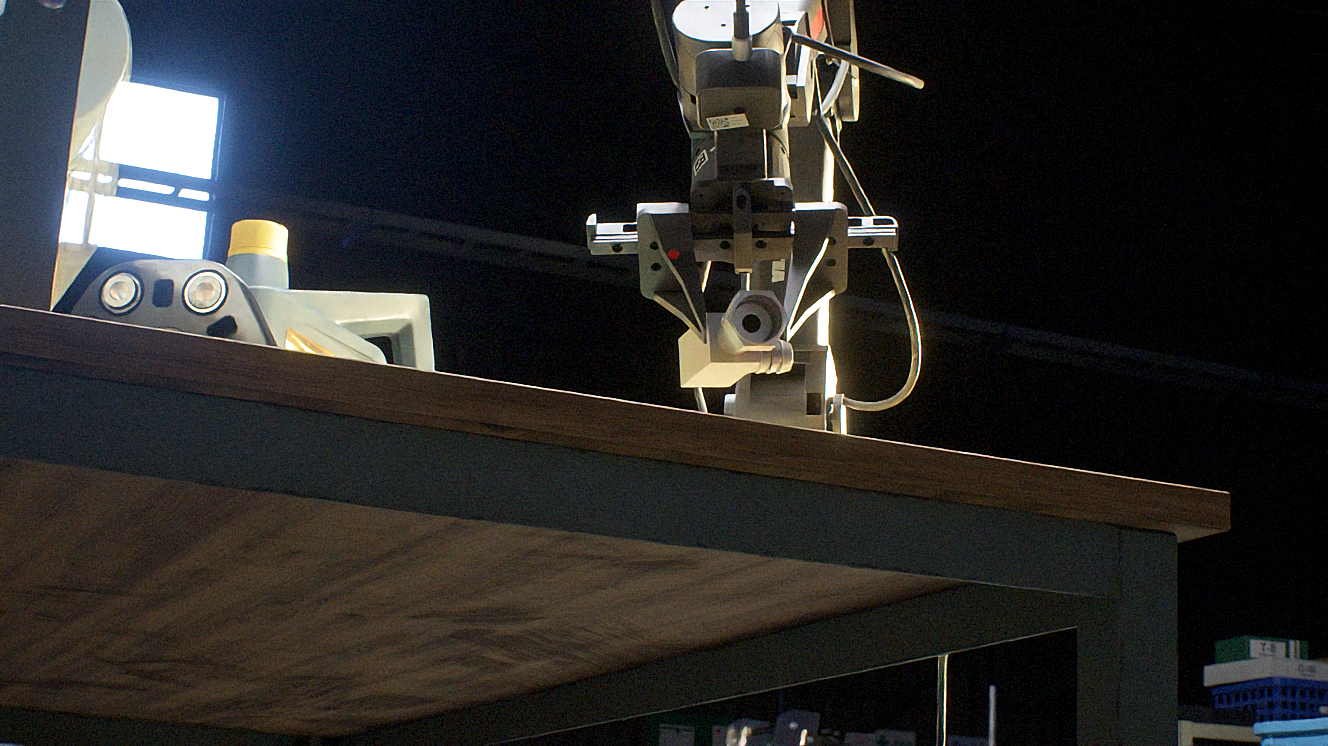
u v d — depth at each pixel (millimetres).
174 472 985
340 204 11115
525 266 11805
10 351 945
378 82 13028
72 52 1059
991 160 14673
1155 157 15411
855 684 13443
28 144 1040
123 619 1723
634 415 1065
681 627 1622
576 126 13400
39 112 1046
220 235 12396
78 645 1896
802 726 7466
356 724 2433
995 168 14790
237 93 12635
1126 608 1187
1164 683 1187
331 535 1326
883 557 1130
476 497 1044
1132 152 15297
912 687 13606
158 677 2096
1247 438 15167
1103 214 15058
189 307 1344
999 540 1162
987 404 14211
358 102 12931
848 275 14071
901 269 14251
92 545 1402
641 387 13294
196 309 1338
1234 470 15055
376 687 2079
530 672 1915
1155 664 1187
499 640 1730
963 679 13790
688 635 1660
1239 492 15071
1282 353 15190
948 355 14279
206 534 1343
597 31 13713
